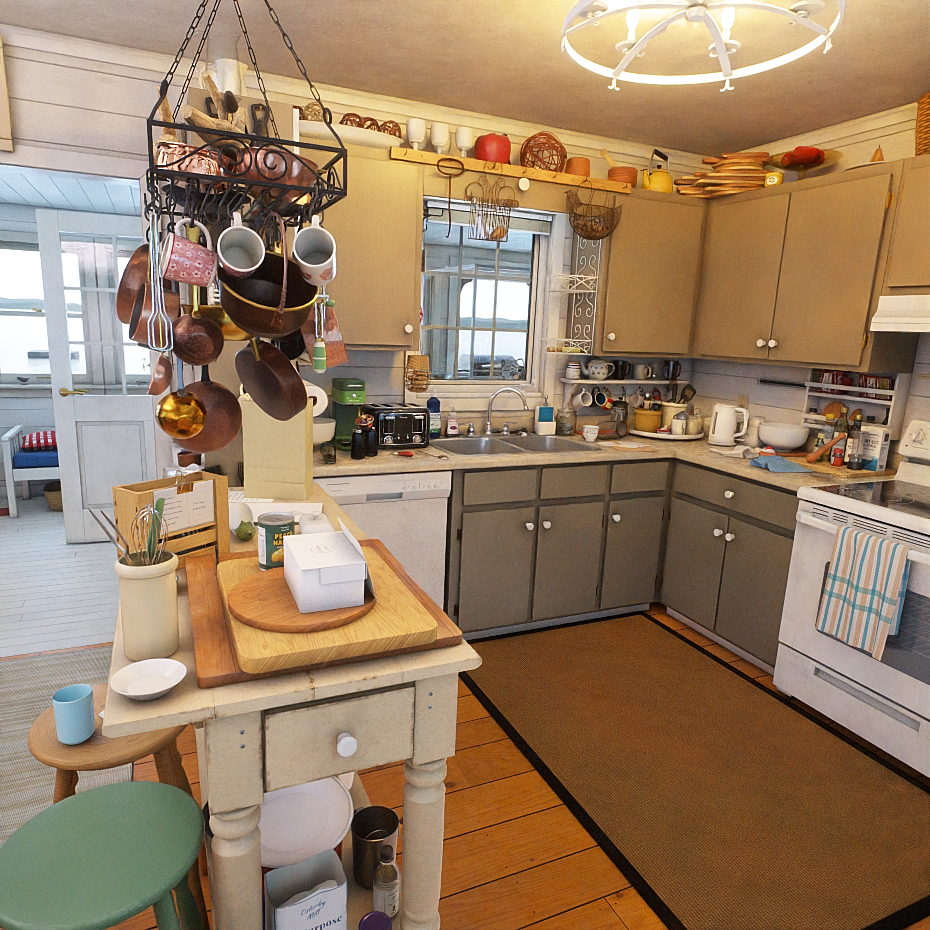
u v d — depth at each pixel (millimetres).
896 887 1830
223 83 2456
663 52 2409
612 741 2430
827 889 1813
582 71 2617
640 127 3296
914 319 2454
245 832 1097
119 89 2600
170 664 1071
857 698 2434
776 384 3511
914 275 2553
